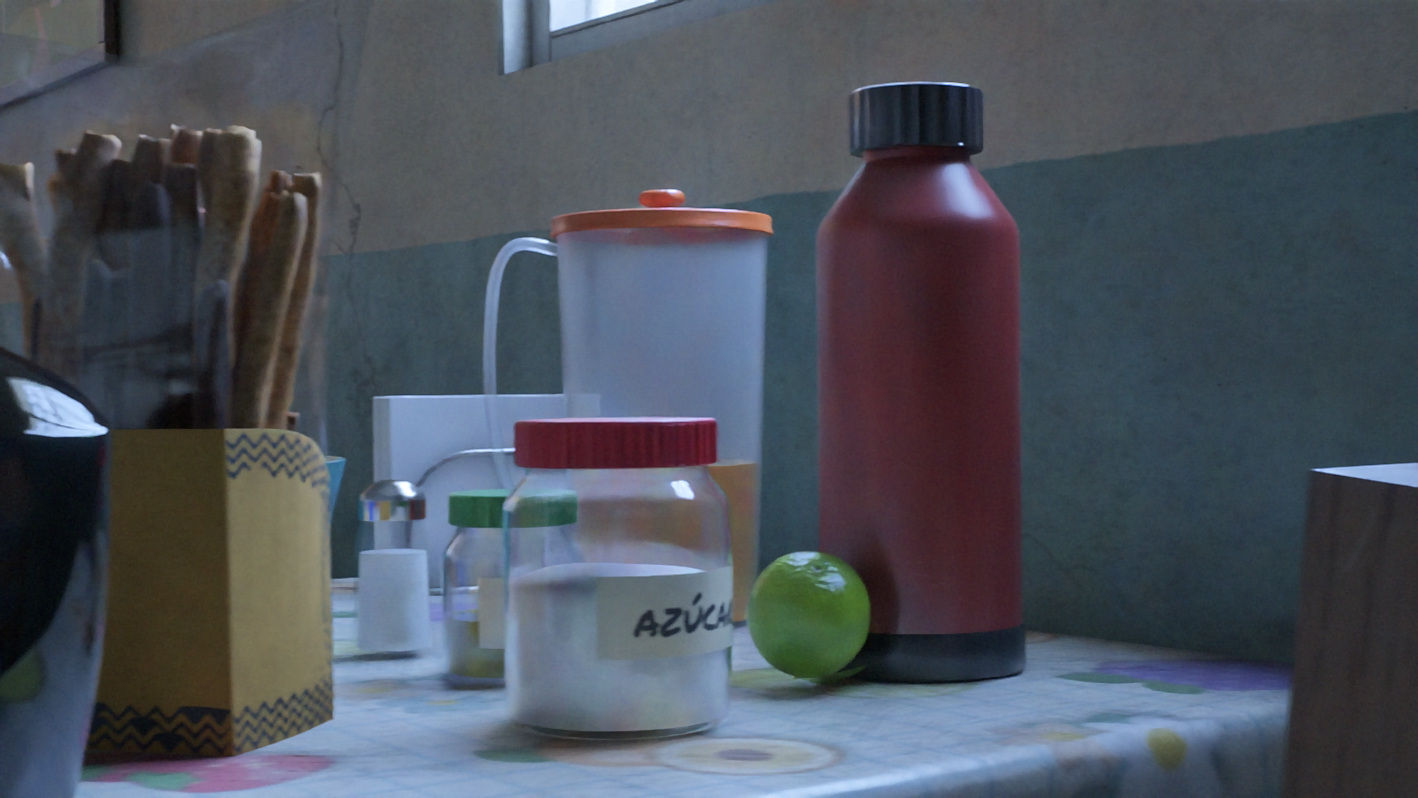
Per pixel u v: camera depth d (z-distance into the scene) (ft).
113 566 2.328
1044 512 3.590
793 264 4.178
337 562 6.003
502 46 5.214
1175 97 3.336
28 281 2.453
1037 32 3.596
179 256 2.423
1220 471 3.267
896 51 3.914
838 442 2.865
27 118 8.472
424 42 5.514
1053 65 3.565
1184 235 3.326
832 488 2.880
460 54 5.357
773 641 2.700
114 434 2.326
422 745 2.352
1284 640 3.165
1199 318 3.301
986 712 2.548
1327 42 3.080
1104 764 2.326
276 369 2.420
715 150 4.395
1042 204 3.589
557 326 4.952
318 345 6.098
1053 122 3.566
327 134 6.019
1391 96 2.989
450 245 5.409
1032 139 3.608
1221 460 3.265
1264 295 3.189
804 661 2.698
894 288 2.801
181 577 2.303
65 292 2.381
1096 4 3.480
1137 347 3.412
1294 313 3.142
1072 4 3.526
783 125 4.204
